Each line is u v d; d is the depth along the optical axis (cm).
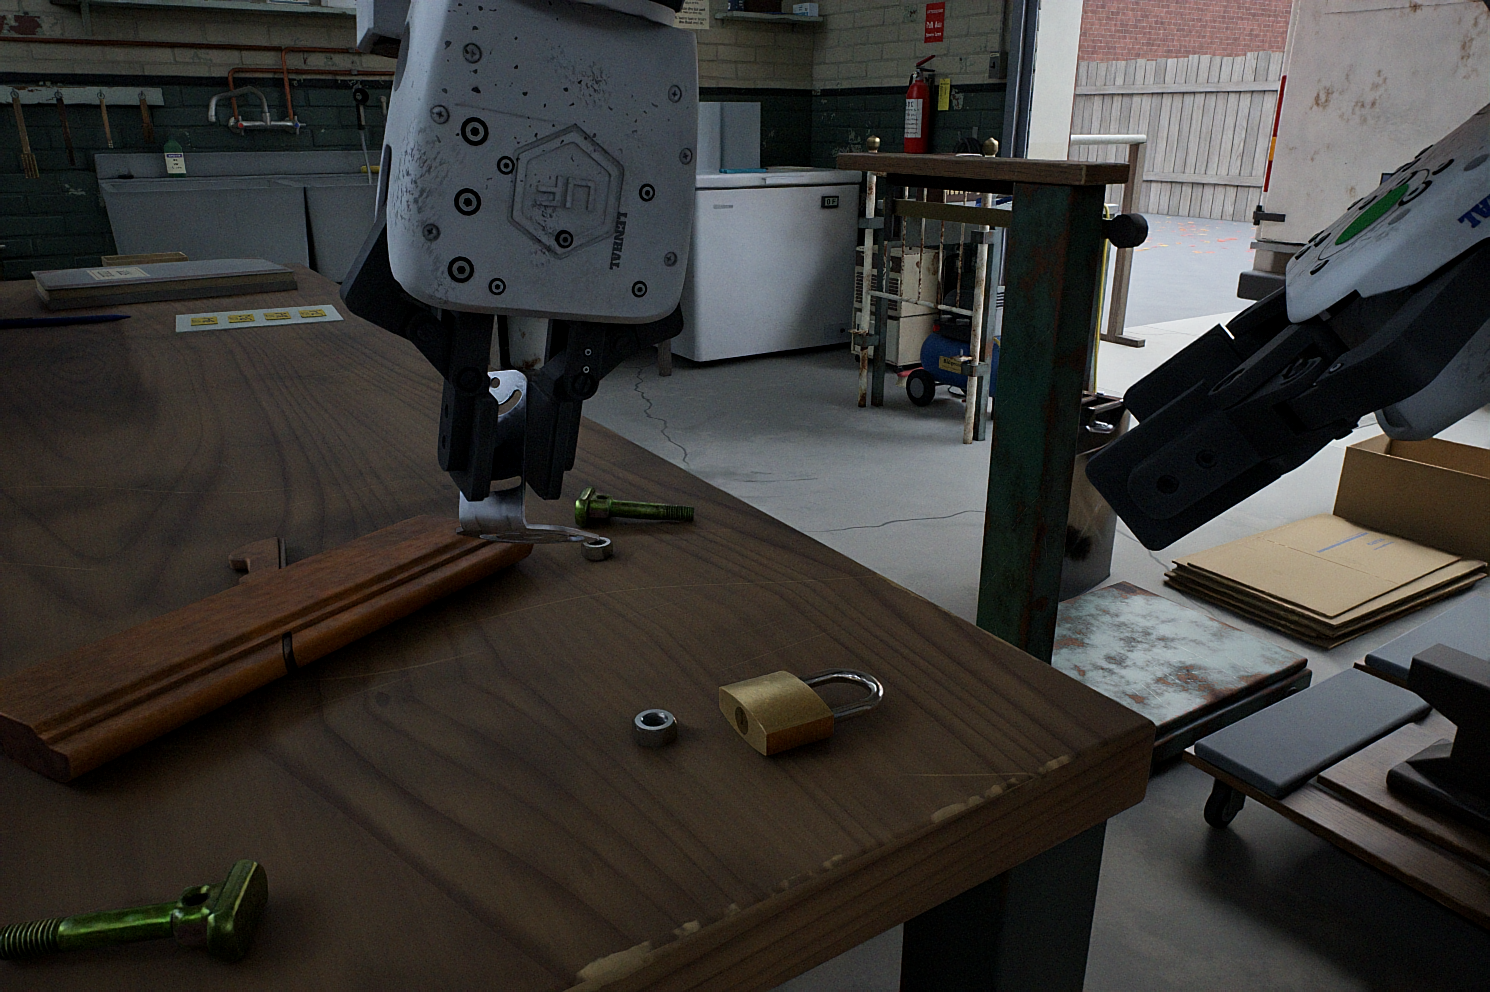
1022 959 44.3
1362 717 178.1
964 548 284.1
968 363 368.2
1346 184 444.6
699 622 51.1
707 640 49.4
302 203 371.4
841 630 50.4
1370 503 286.8
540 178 33.4
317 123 423.6
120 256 161.1
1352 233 26.9
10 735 39.2
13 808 37.2
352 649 48.4
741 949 33.0
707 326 478.6
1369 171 436.0
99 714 39.3
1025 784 39.0
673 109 34.8
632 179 34.8
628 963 30.7
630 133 34.2
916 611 52.3
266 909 32.5
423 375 99.8
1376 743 172.1
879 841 35.7
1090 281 164.0
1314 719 177.5
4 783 38.6
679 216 36.3
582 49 32.5
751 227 476.2
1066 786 40.5
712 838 35.8
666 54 34.0
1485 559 267.0
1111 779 42.1
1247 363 27.1
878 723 42.6
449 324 37.5
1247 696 197.1
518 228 33.7
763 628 50.5
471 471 37.7
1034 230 163.3
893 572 269.0
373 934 31.5
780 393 443.7
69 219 388.1
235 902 30.3
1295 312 26.6
